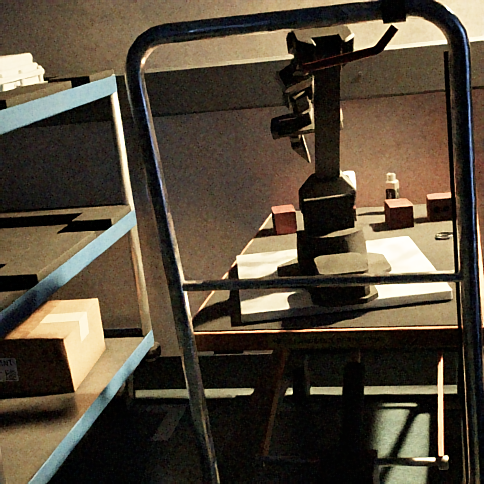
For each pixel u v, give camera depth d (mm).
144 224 2397
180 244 2393
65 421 1943
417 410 2232
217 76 2223
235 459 1707
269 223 2155
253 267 1755
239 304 1609
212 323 1529
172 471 2073
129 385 2364
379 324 1440
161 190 1343
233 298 1645
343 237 1600
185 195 2351
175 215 2373
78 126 2356
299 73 1688
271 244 1972
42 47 2315
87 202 2412
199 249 2386
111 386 2092
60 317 2184
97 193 2399
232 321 1528
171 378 2508
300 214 2208
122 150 2260
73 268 1914
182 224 2376
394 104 2179
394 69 2134
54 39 2302
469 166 1231
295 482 1967
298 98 1827
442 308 1478
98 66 2299
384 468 1983
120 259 2440
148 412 2390
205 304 1630
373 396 2334
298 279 1371
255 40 2202
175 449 2174
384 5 1153
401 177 2225
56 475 2115
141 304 2366
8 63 2021
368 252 1736
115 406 2330
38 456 1800
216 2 2194
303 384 2275
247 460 1715
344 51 1479
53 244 1973
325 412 2276
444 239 1862
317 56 1455
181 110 2266
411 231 1949
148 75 2257
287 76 1709
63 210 2311
